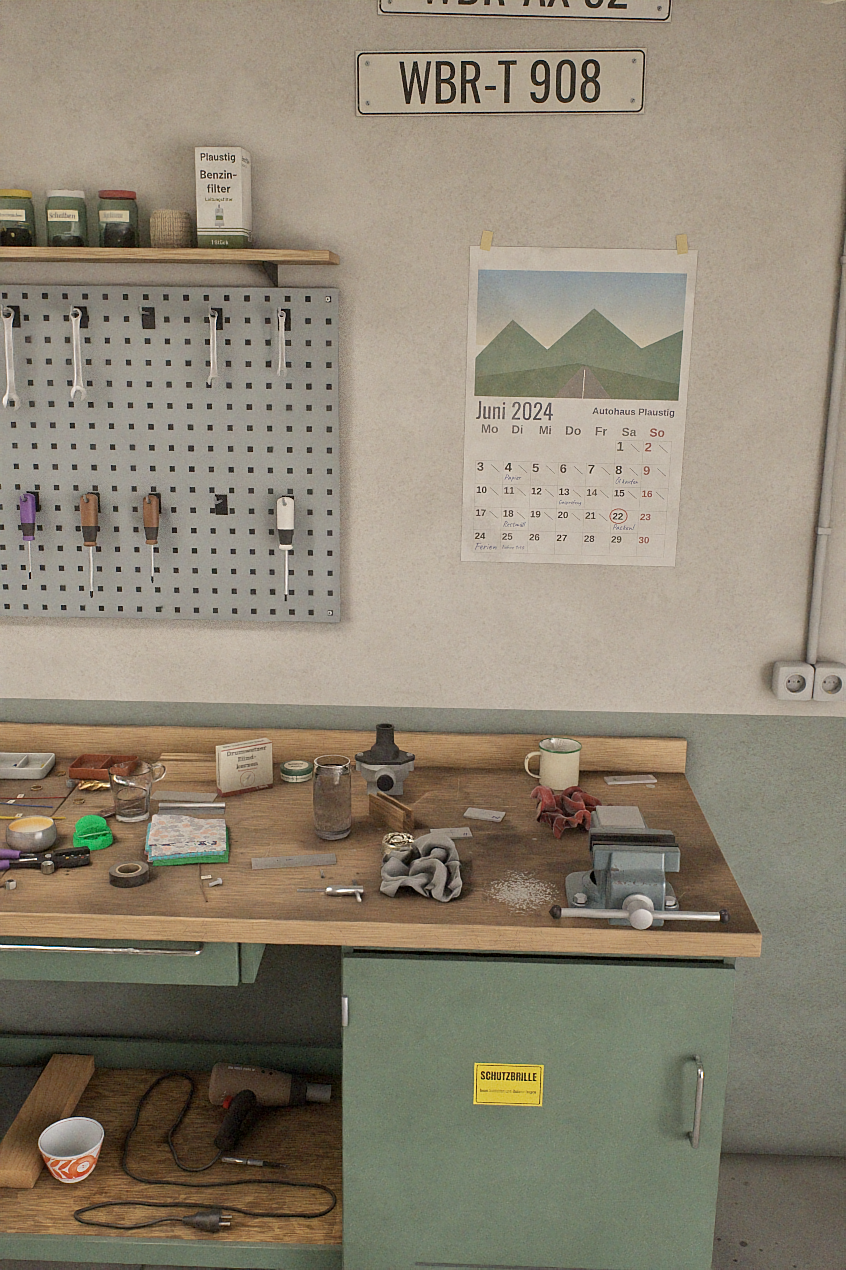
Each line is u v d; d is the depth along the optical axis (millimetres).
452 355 2352
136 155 2285
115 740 2541
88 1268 2399
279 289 2309
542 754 2415
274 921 1884
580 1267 2068
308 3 2211
